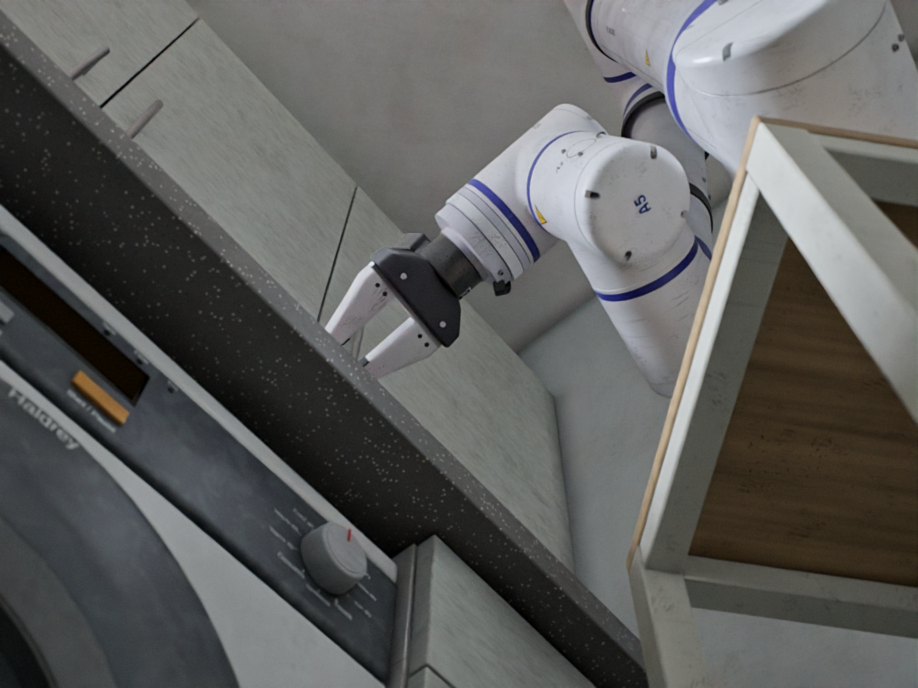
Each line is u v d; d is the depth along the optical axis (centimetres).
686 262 95.2
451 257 103.5
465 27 223.7
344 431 83.0
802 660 133.4
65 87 73.4
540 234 103.3
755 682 136.1
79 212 75.4
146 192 74.6
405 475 84.7
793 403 76.1
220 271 77.1
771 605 80.6
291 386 81.3
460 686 75.7
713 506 80.2
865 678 125.3
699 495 76.3
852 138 67.4
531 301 251.5
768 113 81.6
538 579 89.1
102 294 78.2
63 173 74.1
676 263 94.7
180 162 152.0
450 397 179.8
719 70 81.5
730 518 80.6
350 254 182.8
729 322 70.1
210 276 77.3
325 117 232.9
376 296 103.4
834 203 54.7
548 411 219.1
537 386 222.0
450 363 189.5
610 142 91.8
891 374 44.5
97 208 75.2
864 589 81.6
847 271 50.4
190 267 77.1
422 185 239.3
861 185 65.8
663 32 106.9
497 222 101.8
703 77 83.2
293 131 197.1
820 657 131.9
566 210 92.7
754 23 81.7
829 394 75.7
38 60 72.7
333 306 164.1
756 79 80.4
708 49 82.5
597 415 210.4
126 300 78.4
